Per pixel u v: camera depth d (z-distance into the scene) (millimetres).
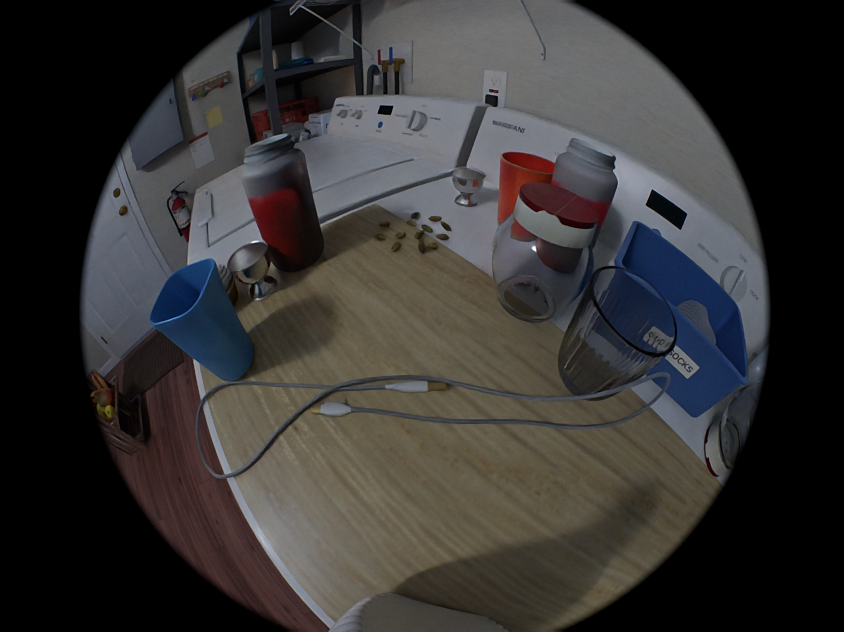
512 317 257
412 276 292
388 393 207
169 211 1040
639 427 174
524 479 160
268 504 140
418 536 136
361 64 727
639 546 100
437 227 357
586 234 172
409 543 132
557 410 194
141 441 763
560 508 141
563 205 180
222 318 167
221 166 1207
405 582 111
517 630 74
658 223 272
